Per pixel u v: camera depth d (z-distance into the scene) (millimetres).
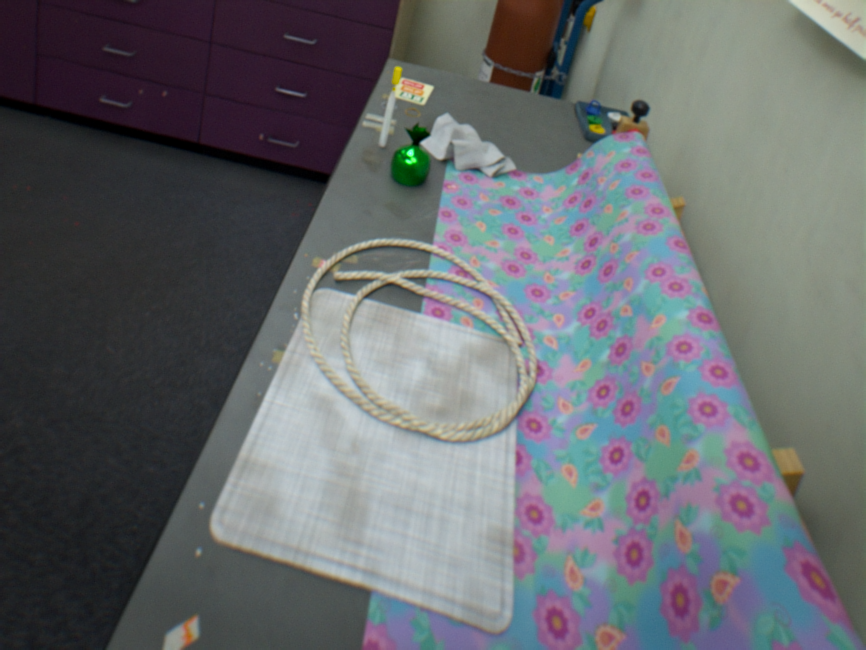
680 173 1232
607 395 756
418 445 688
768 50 1005
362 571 575
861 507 645
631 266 887
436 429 693
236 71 2304
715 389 680
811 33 896
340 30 2223
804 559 544
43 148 2344
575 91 2356
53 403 1520
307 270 889
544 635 571
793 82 912
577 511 656
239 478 621
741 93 1060
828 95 823
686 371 707
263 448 651
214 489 612
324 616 549
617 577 598
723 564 550
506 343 840
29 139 2375
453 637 556
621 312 838
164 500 1383
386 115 1195
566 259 1000
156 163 2397
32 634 1216
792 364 771
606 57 2013
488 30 2823
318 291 854
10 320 1690
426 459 675
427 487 650
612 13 2071
